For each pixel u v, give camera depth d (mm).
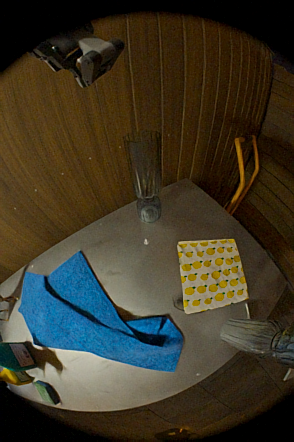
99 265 329
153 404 398
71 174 327
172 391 134
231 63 158
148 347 191
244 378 439
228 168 863
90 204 455
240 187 516
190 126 414
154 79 211
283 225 898
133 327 233
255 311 226
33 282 285
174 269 318
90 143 292
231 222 388
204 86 266
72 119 208
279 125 473
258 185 1008
